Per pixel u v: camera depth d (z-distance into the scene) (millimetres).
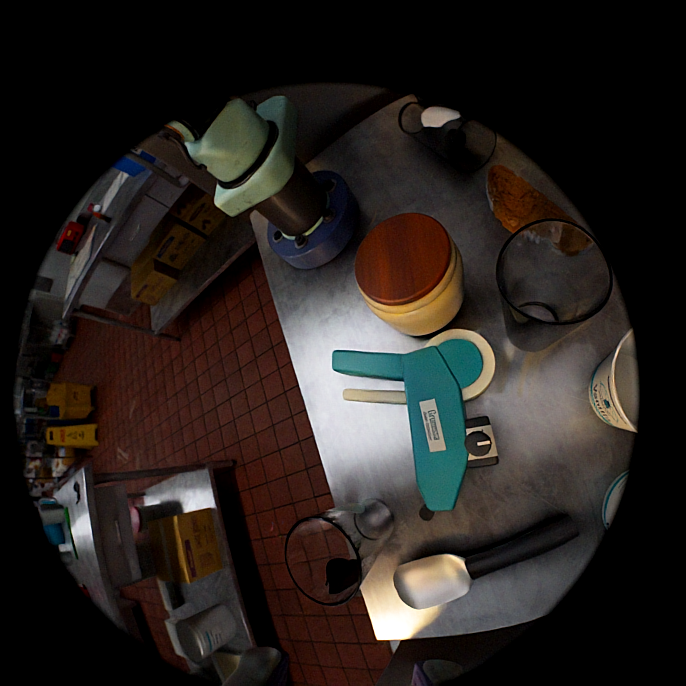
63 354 4745
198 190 1544
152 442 2417
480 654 279
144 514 1680
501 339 321
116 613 876
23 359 4155
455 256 255
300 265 477
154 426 2420
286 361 1667
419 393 327
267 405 1717
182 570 1307
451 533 328
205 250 1851
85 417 3290
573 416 274
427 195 384
